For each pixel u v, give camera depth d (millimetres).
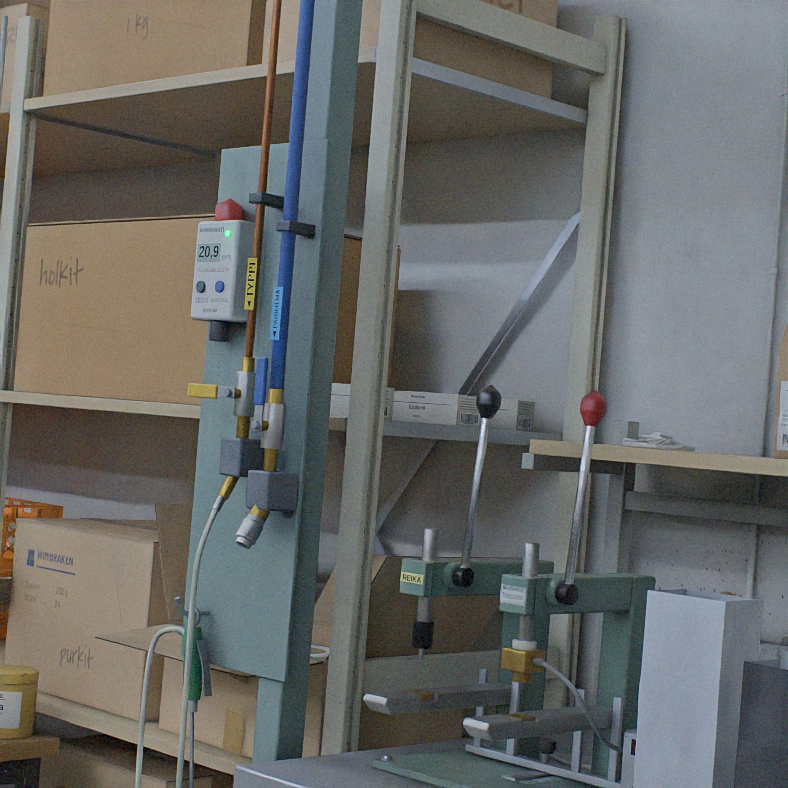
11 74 3148
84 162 3642
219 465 2253
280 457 2249
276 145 2301
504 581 2004
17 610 3025
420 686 2460
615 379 2730
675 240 2664
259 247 2255
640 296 2706
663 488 2647
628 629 2125
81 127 3181
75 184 3875
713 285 2607
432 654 2501
